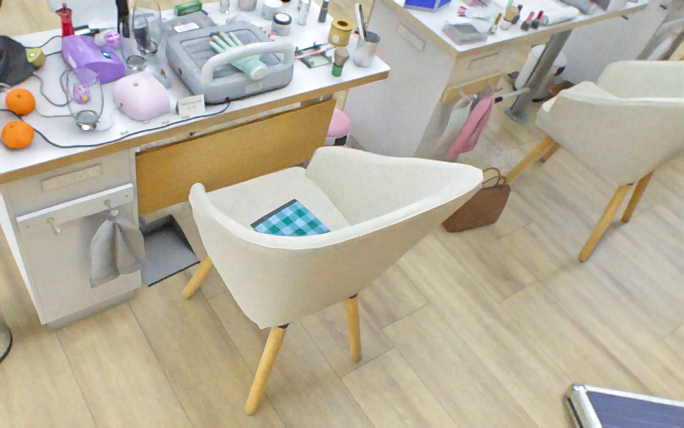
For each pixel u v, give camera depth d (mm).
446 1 2018
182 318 1923
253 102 1509
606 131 2037
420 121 2164
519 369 1982
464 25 1932
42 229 1423
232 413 1732
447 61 1960
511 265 2301
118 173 1451
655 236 2548
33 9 3019
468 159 2713
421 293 2140
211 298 1992
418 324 2046
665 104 1811
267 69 1466
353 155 1622
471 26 1935
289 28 1740
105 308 1890
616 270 2370
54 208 1402
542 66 2777
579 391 1864
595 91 2358
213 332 1905
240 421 1719
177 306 1950
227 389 1780
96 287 1746
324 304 1509
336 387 1838
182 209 2242
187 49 1525
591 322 2167
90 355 1787
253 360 1859
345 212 1673
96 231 1563
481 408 1862
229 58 1411
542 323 2130
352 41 1789
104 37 1553
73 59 1429
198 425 1692
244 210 1623
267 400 1775
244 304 1442
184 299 1973
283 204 1658
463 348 2006
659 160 1977
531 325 2116
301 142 1837
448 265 2252
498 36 1957
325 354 1911
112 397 1710
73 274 1641
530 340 2070
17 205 1345
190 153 1589
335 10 3486
